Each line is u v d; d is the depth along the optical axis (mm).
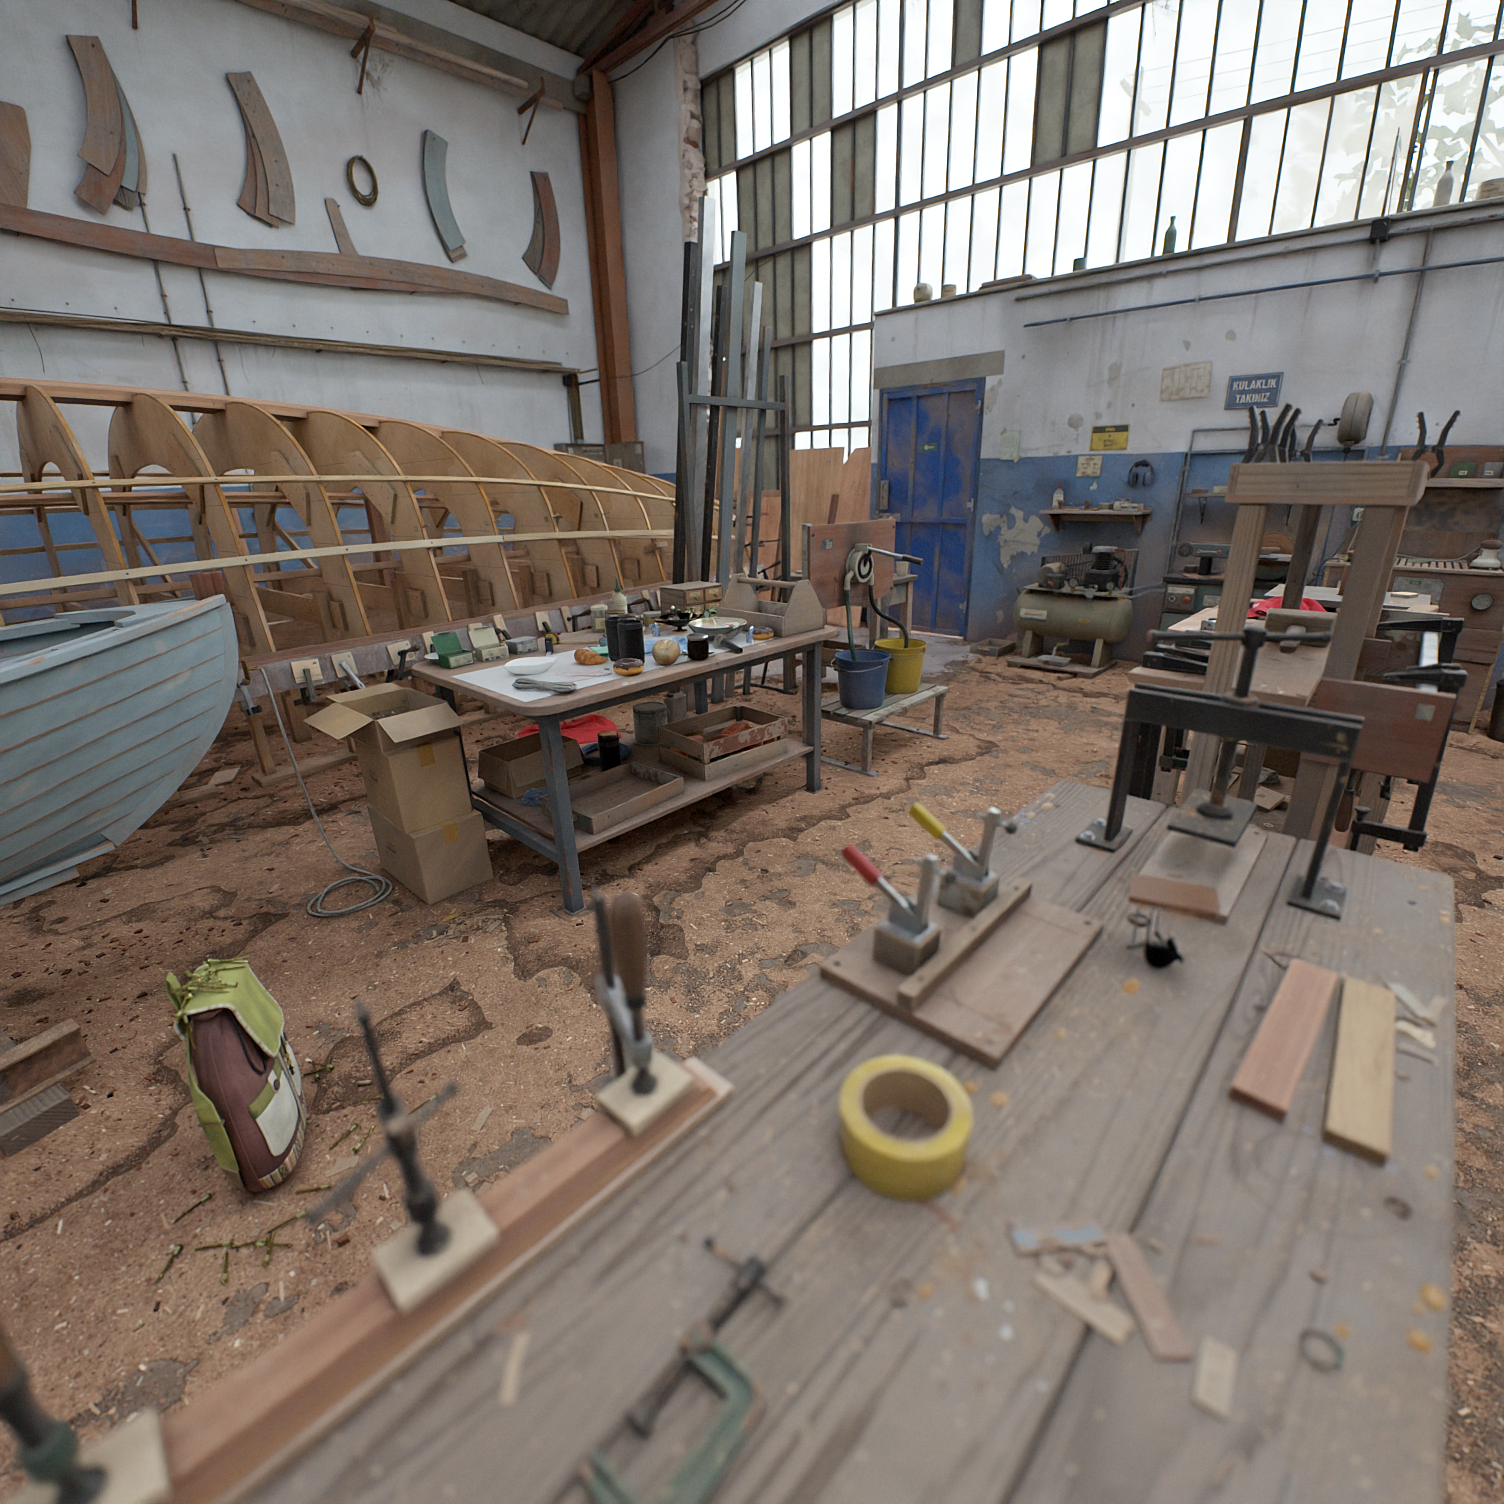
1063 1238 524
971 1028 715
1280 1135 601
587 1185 553
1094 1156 592
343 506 5626
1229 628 1209
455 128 6462
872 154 5893
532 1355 463
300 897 2523
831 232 6295
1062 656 5551
